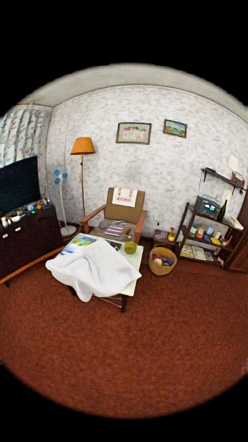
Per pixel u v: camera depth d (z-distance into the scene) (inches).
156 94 18.14
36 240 37.26
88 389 8.59
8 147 15.15
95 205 67.56
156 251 56.19
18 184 25.93
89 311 34.21
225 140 25.16
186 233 49.16
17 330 16.57
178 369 16.52
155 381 13.57
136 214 55.61
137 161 47.59
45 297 33.88
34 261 39.63
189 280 49.40
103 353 22.29
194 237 51.61
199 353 20.17
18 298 28.03
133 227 54.29
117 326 31.15
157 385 11.90
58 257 28.48
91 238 37.31
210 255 59.14
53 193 67.62
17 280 34.65
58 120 31.29
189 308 37.23
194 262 60.41
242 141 18.81
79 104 24.40
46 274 42.93
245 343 13.47
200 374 11.64
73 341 23.50
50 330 23.89
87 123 35.50
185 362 18.44
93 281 24.14
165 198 56.06
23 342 14.05
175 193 53.06
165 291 44.32
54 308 31.49
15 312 22.26
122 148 44.46
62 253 29.87
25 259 35.16
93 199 65.34
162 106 24.04
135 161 47.78
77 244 34.10
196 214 42.80
